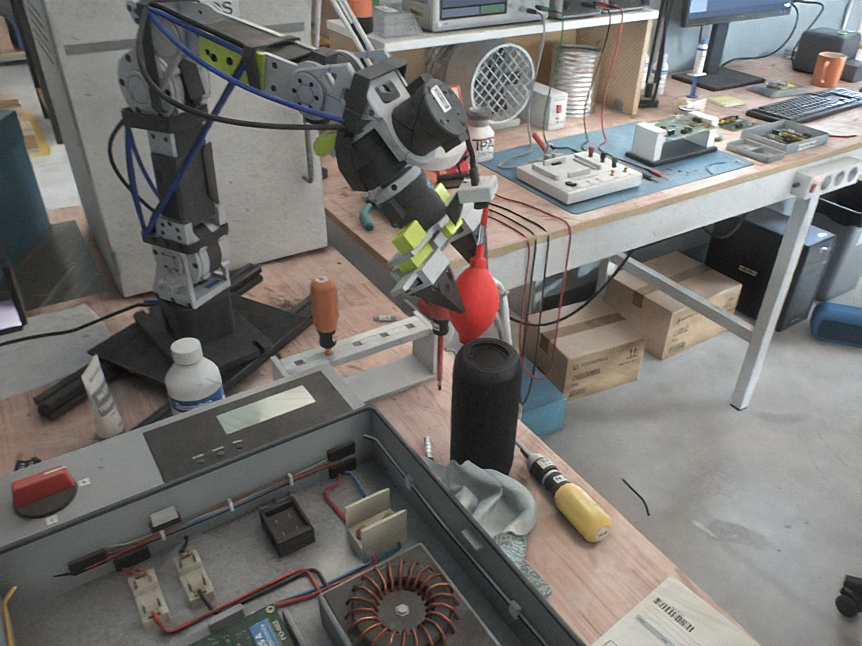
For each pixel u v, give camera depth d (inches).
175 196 34.47
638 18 69.56
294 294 48.12
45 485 25.25
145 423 35.24
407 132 27.19
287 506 27.59
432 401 38.79
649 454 80.26
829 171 66.54
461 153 48.23
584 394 88.38
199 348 31.69
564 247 54.07
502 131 71.46
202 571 25.65
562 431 83.33
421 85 26.78
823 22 104.78
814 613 63.45
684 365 94.55
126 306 46.60
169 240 36.10
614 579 29.30
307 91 27.71
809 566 67.70
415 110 26.78
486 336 99.78
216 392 32.56
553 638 21.57
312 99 27.79
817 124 74.56
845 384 91.49
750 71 93.28
